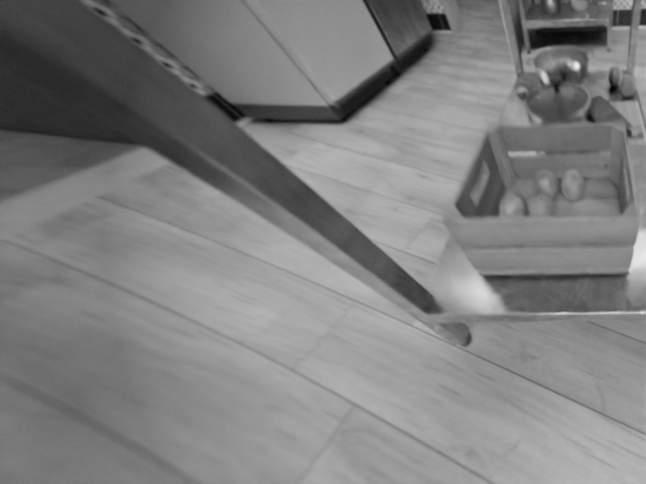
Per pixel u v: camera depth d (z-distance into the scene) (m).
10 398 0.641
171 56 1.192
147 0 1.035
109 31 0.191
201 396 0.618
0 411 0.627
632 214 0.413
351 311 0.733
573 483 0.502
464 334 0.633
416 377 0.624
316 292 0.773
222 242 0.898
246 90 1.254
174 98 0.211
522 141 0.622
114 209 0.999
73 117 1.179
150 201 1.025
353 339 0.685
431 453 0.536
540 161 0.666
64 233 0.931
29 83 1.077
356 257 0.349
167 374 0.651
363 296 0.761
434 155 1.203
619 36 2.266
